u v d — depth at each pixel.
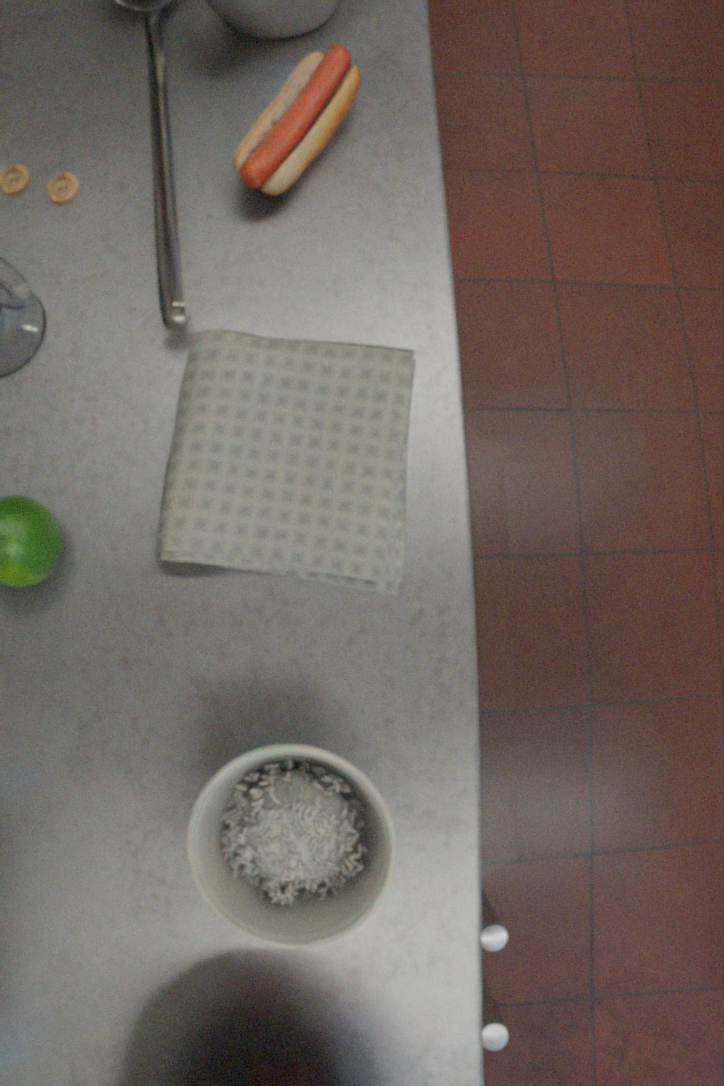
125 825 0.345
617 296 1.238
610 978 1.064
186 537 0.345
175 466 0.358
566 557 1.168
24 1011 0.330
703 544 1.170
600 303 1.235
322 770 0.321
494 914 0.451
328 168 0.399
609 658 1.143
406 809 0.347
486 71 1.315
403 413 0.368
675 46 1.326
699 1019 1.053
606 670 1.140
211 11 0.419
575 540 1.172
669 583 1.161
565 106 1.302
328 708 0.354
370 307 0.385
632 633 1.149
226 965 0.335
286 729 0.353
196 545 0.346
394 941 0.336
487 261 1.247
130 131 0.405
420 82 0.409
